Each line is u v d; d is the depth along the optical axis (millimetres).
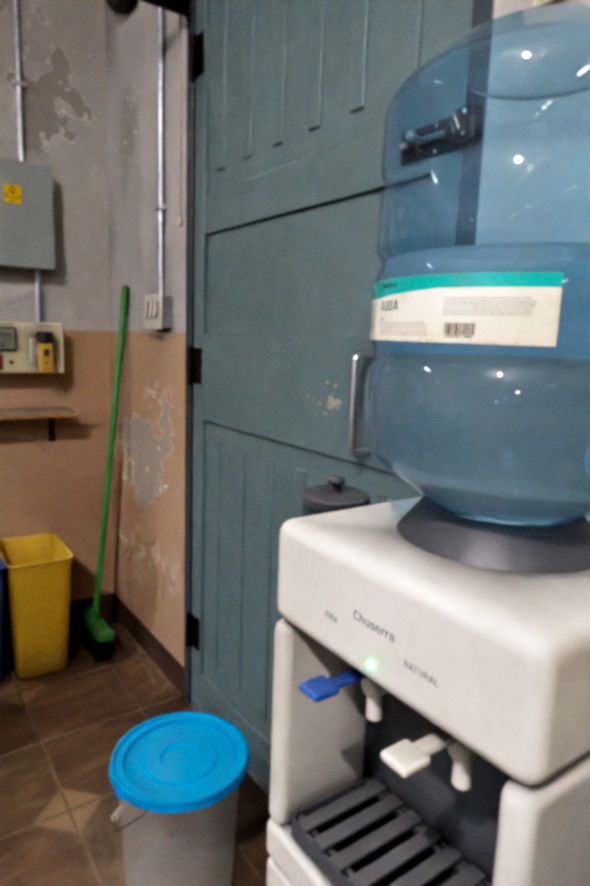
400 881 567
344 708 684
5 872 1271
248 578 1552
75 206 2121
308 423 1275
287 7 1256
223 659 1699
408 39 987
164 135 1752
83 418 2250
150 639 2120
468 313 444
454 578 474
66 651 2036
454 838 612
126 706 1851
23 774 1553
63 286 2138
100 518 2346
